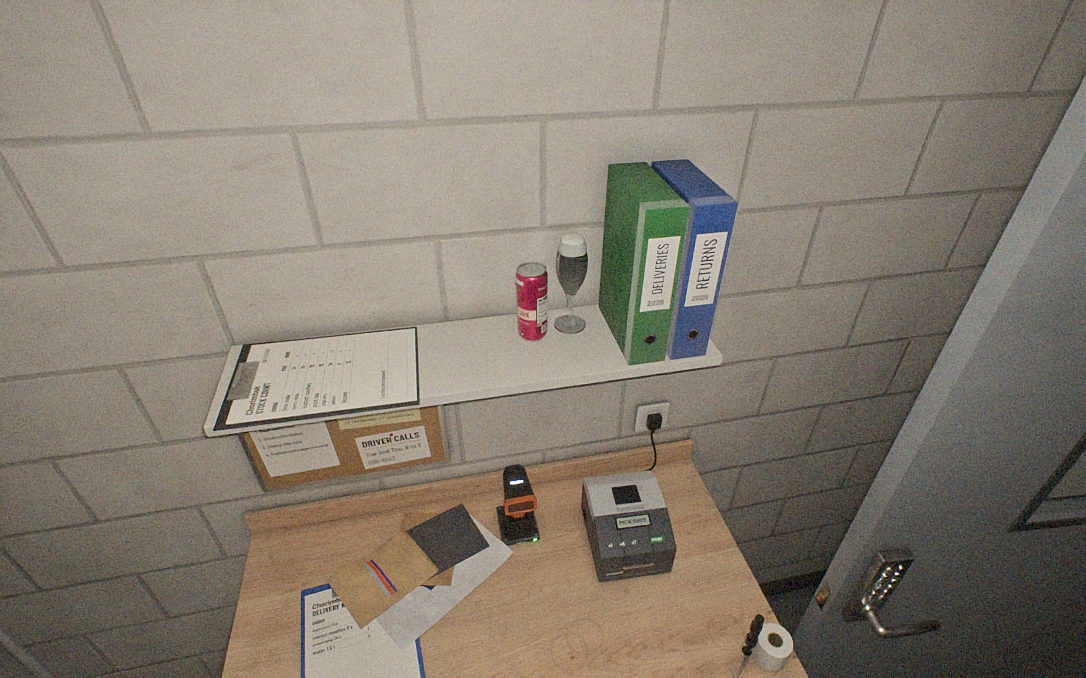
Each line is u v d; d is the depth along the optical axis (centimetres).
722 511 182.4
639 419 146.0
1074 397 85.1
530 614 123.5
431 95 91.8
